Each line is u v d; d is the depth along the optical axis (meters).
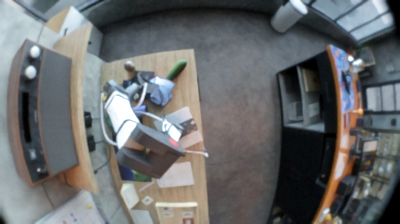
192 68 0.683
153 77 0.667
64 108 0.245
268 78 1.444
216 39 1.456
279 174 1.388
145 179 0.658
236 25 1.468
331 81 0.577
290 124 1.257
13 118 0.078
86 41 0.300
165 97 0.624
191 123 0.644
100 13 1.166
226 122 1.422
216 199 1.385
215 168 1.402
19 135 0.085
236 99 1.432
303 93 0.978
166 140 0.255
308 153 0.853
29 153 0.103
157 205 0.621
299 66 0.988
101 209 0.404
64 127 0.237
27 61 0.107
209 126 1.419
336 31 1.219
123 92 0.374
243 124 1.422
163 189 0.657
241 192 1.390
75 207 0.272
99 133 0.624
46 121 0.175
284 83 1.324
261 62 1.451
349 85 0.442
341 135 0.476
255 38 1.463
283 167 1.245
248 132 1.419
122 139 0.230
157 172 0.246
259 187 1.393
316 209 0.523
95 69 0.617
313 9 1.047
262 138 1.418
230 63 1.446
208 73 1.440
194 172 0.663
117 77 0.679
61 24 0.660
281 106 1.415
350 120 0.481
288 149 1.188
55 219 0.139
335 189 0.458
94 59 0.600
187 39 1.453
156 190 0.657
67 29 0.743
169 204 0.637
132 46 1.447
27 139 0.107
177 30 1.457
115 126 0.262
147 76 0.656
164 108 0.674
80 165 0.273
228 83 1.437
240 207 1.380
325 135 0.965
